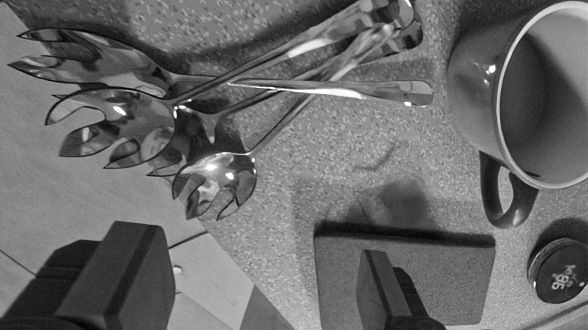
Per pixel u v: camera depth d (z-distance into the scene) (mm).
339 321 262
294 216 216
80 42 143
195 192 184
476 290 303
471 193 259
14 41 616
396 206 240
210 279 957
